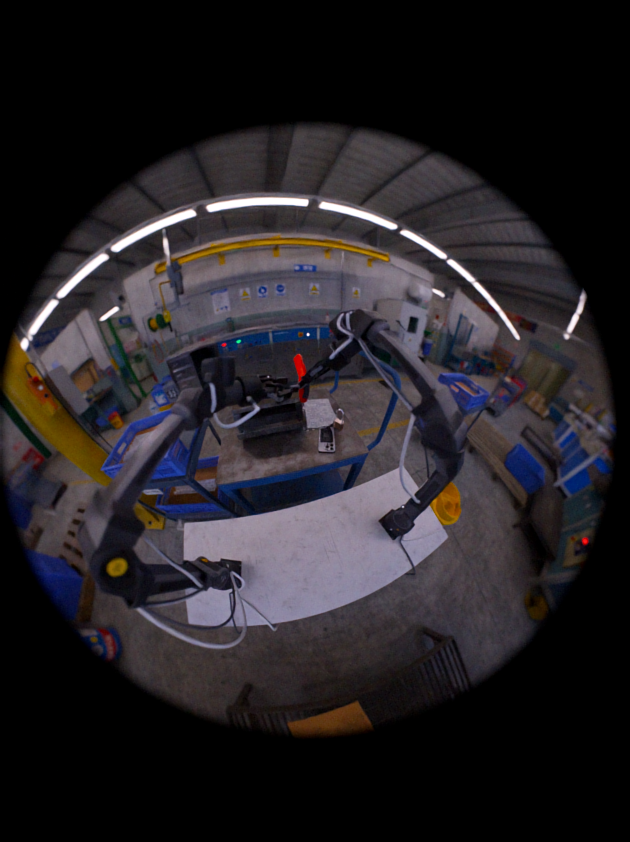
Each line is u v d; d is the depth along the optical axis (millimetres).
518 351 2840
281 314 2197
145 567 89
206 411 227
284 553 380
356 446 652
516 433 1369
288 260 1521
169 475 516
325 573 330
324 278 1847
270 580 312
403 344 229
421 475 1142
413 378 220
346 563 348
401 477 258
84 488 755
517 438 1275
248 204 472
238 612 222
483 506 765
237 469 578
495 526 590
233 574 267
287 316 2186
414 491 500
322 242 1113
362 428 1612
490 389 2854
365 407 1887
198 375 1791
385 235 2446
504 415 1805
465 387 1075
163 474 507
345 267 1722
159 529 768
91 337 870
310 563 356
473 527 674
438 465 210
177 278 910
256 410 292
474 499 845
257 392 326
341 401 1985
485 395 829
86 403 366
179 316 1618
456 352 3029
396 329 2077
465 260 1894
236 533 418
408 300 2249
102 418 1577
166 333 1702
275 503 877
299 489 948
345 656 261
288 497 908
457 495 727
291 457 622
